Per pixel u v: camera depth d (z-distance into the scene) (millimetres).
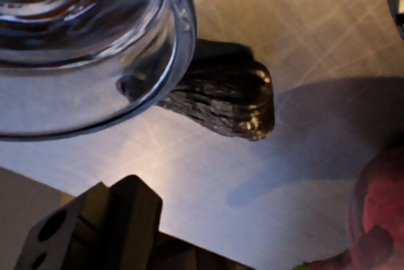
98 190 103
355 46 188
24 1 157
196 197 271
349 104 216
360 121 228
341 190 281
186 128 219
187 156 237
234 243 327
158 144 227
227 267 2670
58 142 218
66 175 241
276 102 210
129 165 239
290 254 352
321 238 334
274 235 323
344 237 337
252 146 236
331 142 240
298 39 182
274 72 195
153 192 109
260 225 308
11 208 1281
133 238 97
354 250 229
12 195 1297
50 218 103
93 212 99
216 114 181
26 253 99
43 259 95
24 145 218
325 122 226
